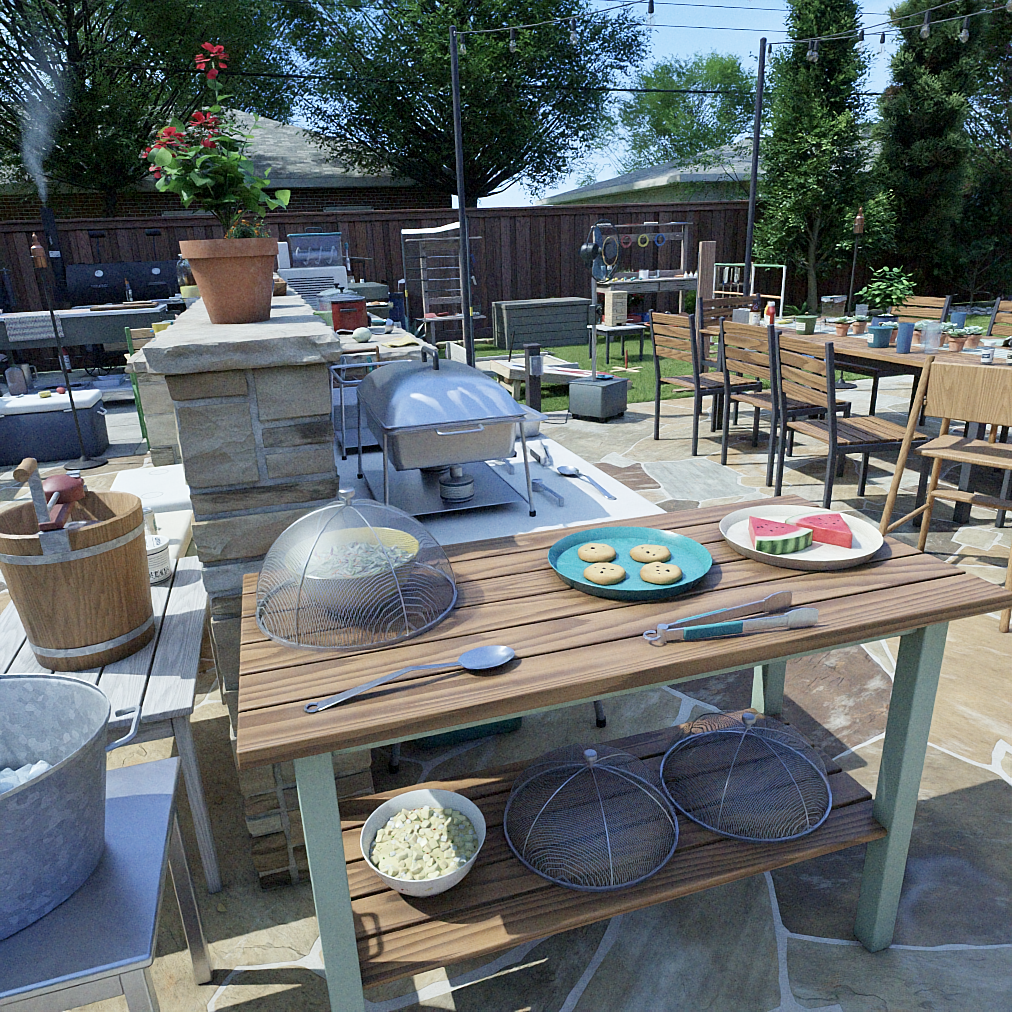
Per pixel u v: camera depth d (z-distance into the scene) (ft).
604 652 3.582
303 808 3.356
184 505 10.223
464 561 4.670
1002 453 9.011
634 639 3.687
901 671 4.364
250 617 4.064
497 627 3.858
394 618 4.009
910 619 3.827
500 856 4.563
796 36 35.814
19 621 6.320
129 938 3.339
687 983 4.803
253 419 4.544
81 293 29.092
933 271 41.992
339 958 3.677
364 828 4.407
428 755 7.045
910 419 9.183
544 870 4.448
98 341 22.892
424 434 5.513
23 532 5.724
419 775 6.790
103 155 43.765
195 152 5.118
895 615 3.815
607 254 18.181
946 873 5.540
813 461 15.537
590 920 4.139
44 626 5.361
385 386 5.847
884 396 21.188
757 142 19.907
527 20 44.651
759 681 5.767
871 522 12.190
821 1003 4.646
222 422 4.492
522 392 23.588
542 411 20.996
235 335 4.561
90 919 3.443
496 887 4.345
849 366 17.763
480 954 3.980
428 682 3.394
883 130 38.258
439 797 4.685
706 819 4.787
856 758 6.777
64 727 3.989
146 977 3.376
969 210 40.444
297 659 3.628
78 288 29.018
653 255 38.828
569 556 4.632
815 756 5.138
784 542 4.512
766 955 4.967
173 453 12.266
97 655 5.521
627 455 16.469
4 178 46.838
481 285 36.761
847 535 4.564
